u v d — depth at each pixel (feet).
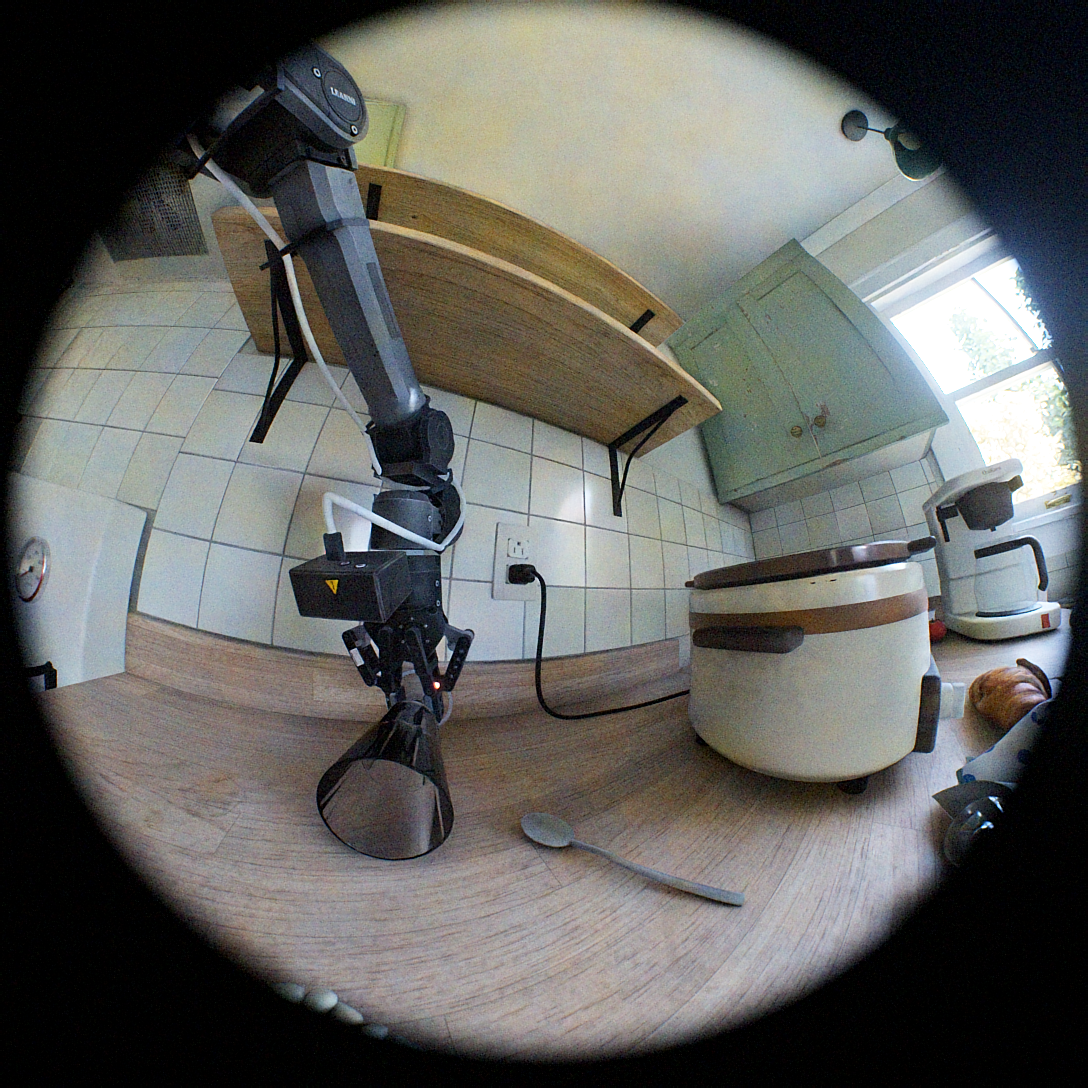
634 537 1.695
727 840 0.253
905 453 1.137
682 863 0.231
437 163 1.449
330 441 0.943
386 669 0.640
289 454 0.837
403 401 0.628
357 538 0.931
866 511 1.654
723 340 2.454
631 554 1.644
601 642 1.373
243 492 0.707
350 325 0.441
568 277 1.356
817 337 1.456
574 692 1.166
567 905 0.179
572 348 1.046
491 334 0.974
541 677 1.110
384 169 0.570
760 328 1.979
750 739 0.428
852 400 1.265
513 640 1.147
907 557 0.330
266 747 0.383
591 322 0.907
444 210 0.879
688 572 1.928
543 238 1.097
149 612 0.375
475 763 0.610
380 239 0.514
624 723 0.901
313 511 0.858
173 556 0.487
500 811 0.416
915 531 1.171
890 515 1.417
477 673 0.985
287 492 0.812
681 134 0.985
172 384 0.506
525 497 1.365
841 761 0.248
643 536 1.753
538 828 0.361
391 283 0.685
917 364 0.986
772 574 0.515
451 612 1.050
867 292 1.231
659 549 1.800
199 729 0.286
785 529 2.505
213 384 0.645
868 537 1.616
